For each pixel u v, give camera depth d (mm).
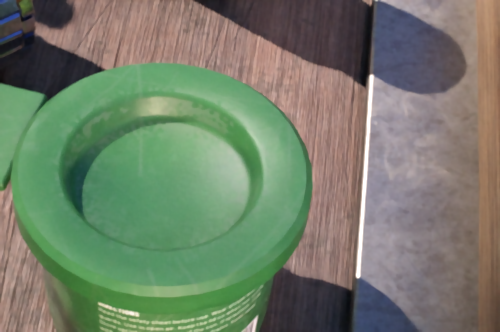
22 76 459
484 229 411
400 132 446
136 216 352
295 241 348
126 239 347
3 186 348
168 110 374
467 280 408
